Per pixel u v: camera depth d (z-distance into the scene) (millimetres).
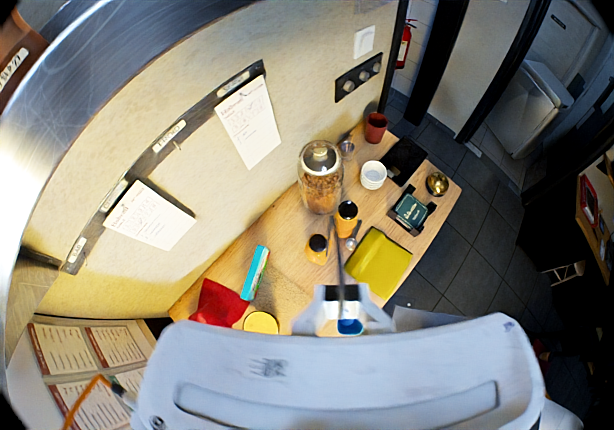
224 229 587
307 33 325
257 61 303
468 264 1393
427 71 1318
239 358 87
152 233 353
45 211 153
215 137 359
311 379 76
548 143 1549
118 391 65
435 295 1350
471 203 1557
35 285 127
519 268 1301
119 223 275
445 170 1680
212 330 102
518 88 1188
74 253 223
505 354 58
